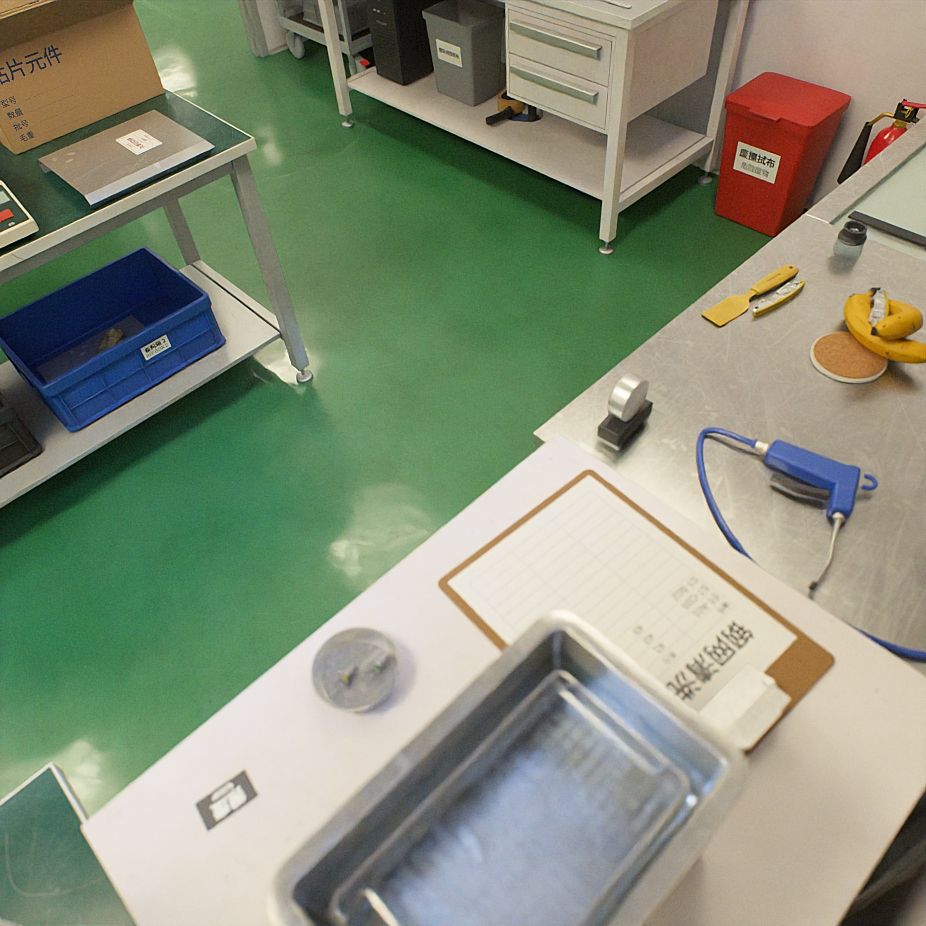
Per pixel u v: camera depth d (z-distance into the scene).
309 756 0.694
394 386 2.257
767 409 1.029
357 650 0.753
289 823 0.658
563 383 2.215
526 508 0.854
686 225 2.668
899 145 1.424
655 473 0.974
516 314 2.428
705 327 1.143
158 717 1.653
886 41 2.223
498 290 2.512
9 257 1.499
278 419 2.204
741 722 0.671
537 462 0.896
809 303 1.160
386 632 0.768
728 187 2.587
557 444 0.911
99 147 1.681
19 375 2.133
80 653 1.765
